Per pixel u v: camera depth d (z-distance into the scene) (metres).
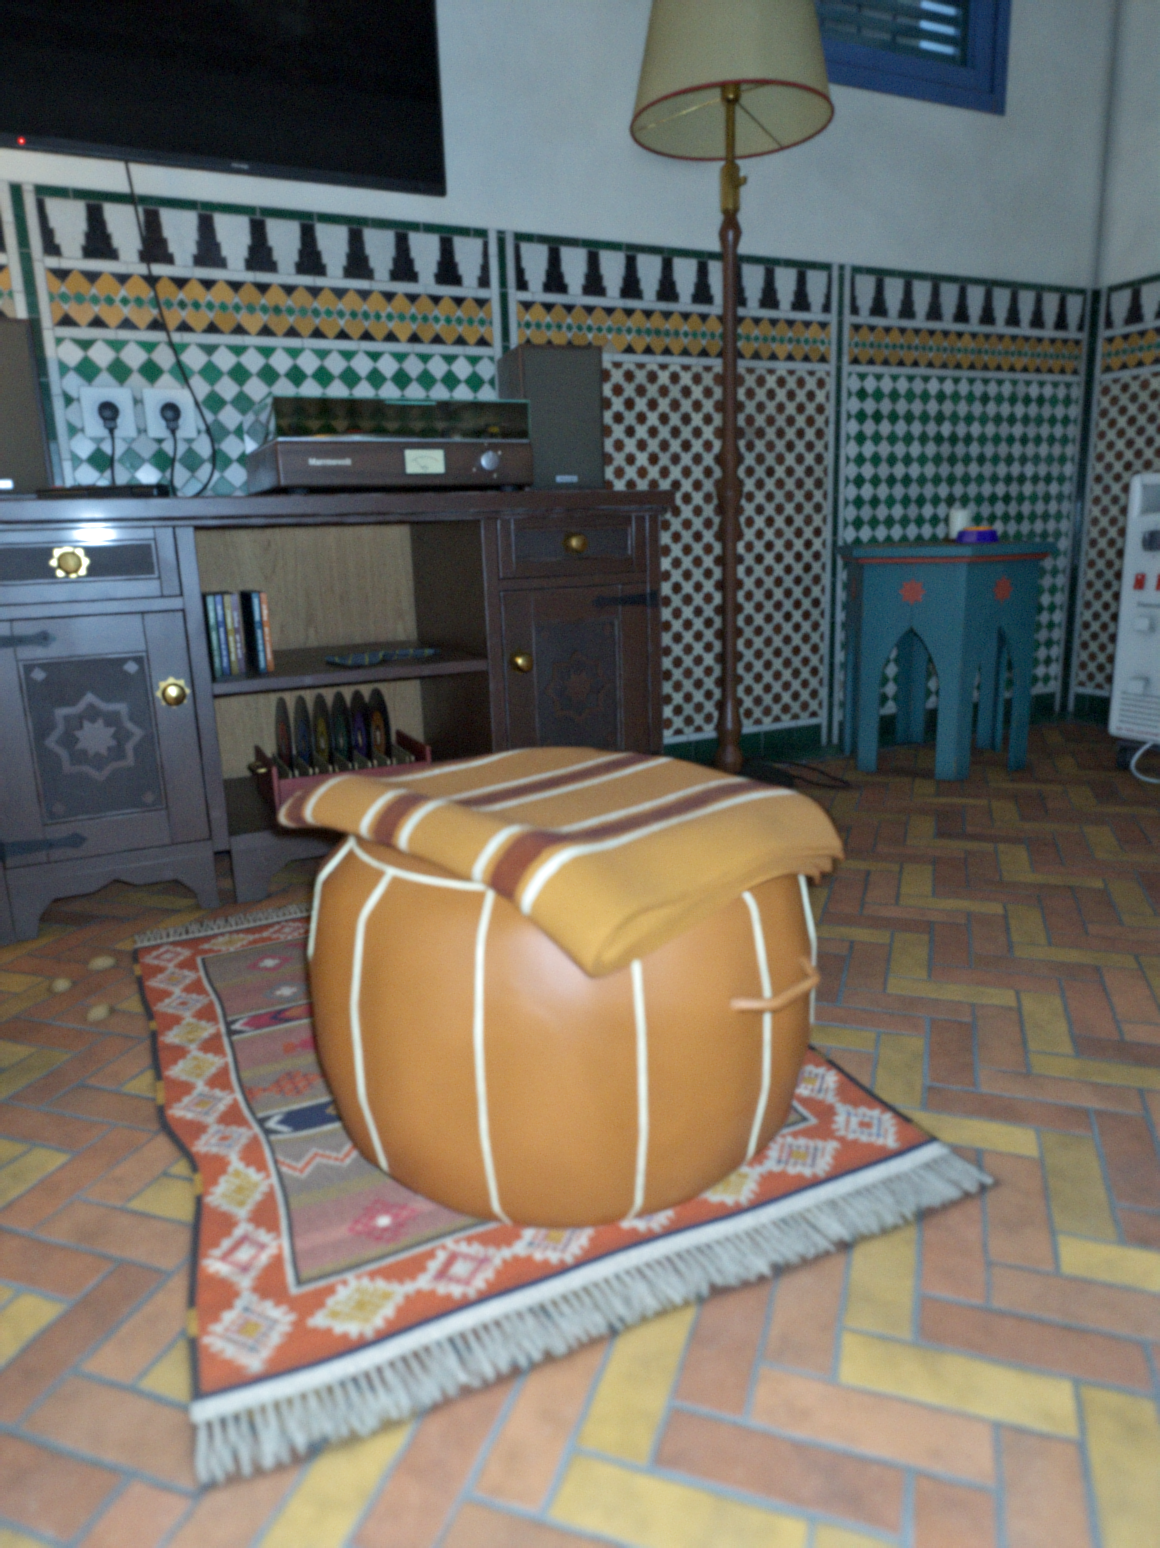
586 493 1.685
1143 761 2.308
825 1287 0.754
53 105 1.572
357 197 1.861
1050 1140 0.923
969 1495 0.591
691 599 2.328
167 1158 0.939
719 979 0.763
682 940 0.748
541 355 1.816
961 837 1.803
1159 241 2.513
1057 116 2.518
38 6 1.540
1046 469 2.726
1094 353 2.706
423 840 0.791
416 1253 0.798
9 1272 0.798
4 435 1.488
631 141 2.063
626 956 0.699
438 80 1.806
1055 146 2.533
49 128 1.575
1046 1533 0.567
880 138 2.312
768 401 2.315
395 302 1.922
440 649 1.857
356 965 0.794
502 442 1.661
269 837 1.591
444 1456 0.626
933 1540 0.565
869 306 2.383
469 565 1.717
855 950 1.344
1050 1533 0.567
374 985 0.779
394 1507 0.595
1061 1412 0.643
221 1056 1.113
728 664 2.144
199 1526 0.587
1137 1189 0.852
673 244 2.145
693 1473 0.610
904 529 2.557
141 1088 1.061
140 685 1.474
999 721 2.426
